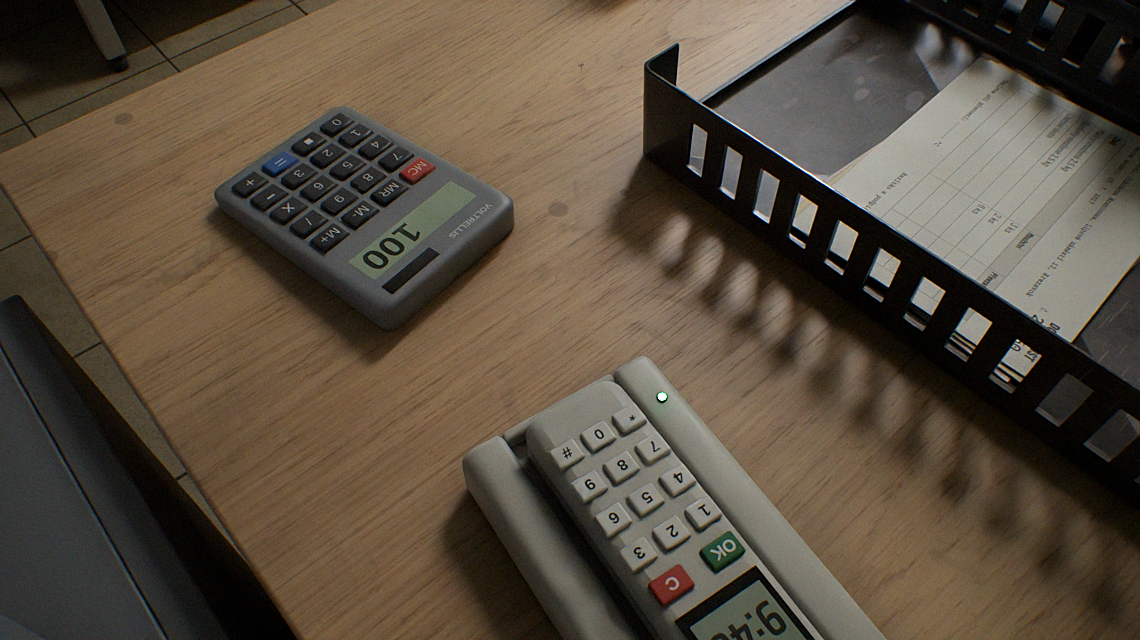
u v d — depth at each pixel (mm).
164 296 446
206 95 540
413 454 392
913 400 410
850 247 457
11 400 455
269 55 564
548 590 328
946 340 402
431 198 462
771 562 332
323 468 388
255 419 403
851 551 366
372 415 404
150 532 412
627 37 576
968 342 422
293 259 452
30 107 1669
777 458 391
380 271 431
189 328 434
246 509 376
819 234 426
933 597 354
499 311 440
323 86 545
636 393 377
